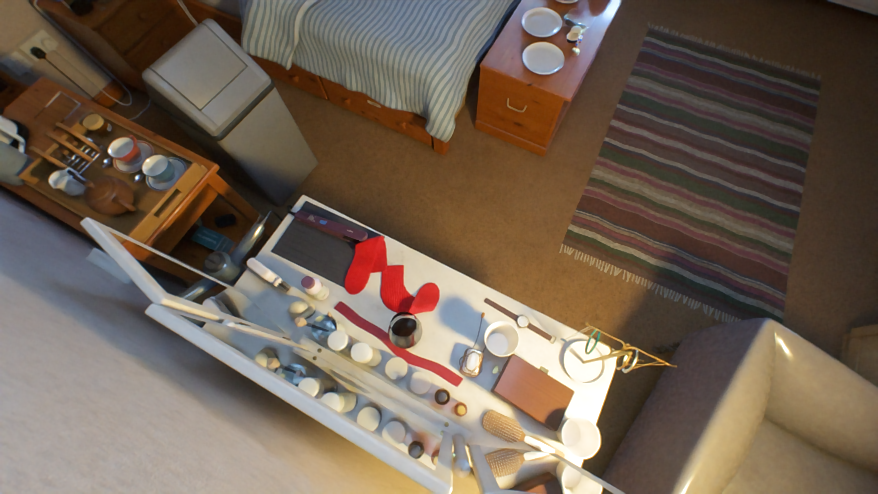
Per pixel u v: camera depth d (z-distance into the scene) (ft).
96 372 1.285
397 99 6.217
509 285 6.310
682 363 4.513
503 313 3.635
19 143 4.333
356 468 1.789
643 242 6.557
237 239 5.883
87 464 0.834
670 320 6.075
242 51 4.985
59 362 1.211
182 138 7.458
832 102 7.637
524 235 6.637
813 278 6.307
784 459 3.932
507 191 6.960
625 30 8.417
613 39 8.321
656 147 7.268
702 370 4.020
